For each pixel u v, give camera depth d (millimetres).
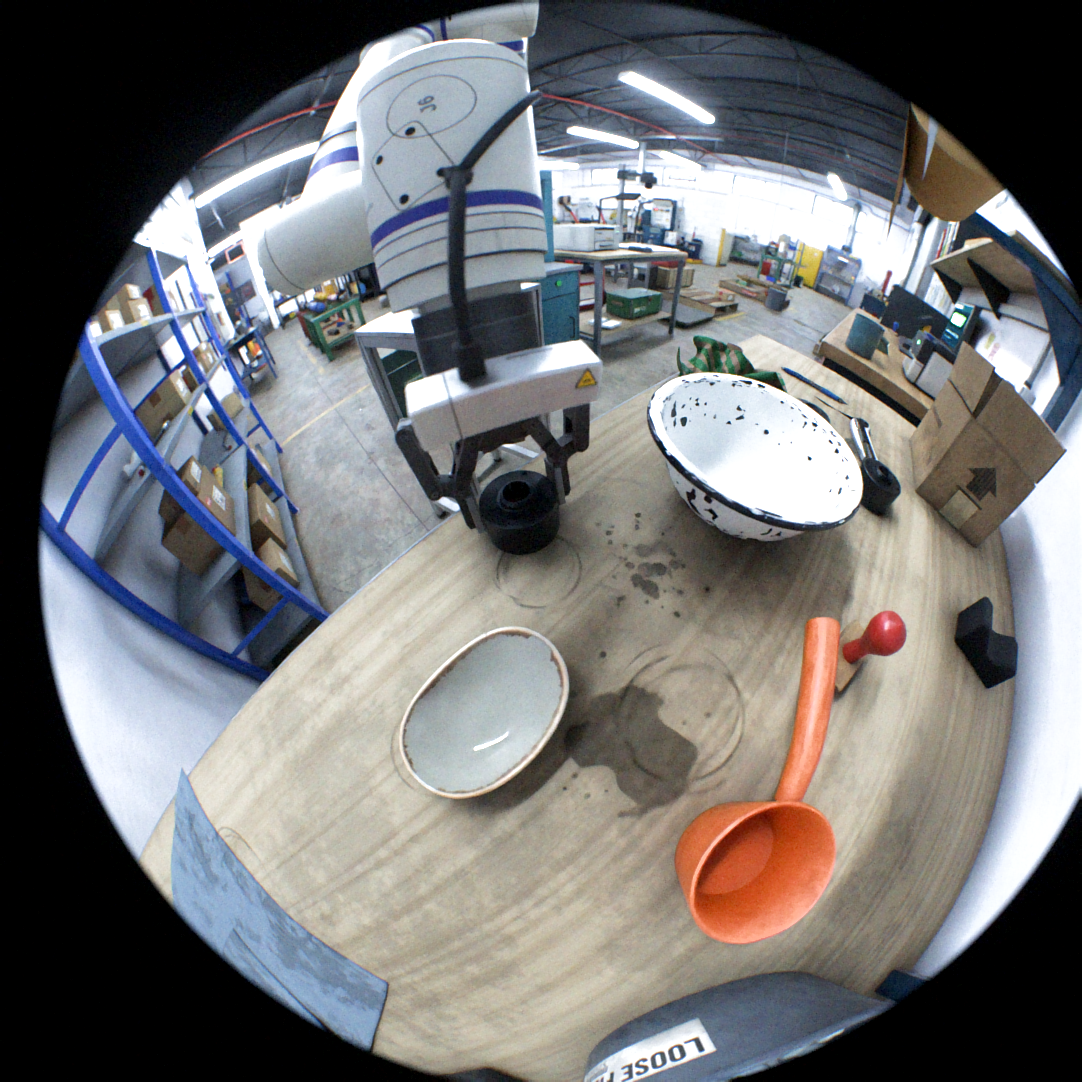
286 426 2001
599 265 1571
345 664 205
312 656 205
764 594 245
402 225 85
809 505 260
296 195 3125
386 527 1371
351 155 87
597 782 172
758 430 305
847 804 145
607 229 1543
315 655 206
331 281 4278
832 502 227
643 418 369
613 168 7709
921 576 251
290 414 2119
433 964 79
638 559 262
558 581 251
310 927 67
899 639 146
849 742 172
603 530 278
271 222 88
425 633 224
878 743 167
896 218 3277
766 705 196
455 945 94
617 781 172
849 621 228
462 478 217
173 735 255
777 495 295
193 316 575
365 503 1457
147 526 439
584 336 2092
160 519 532
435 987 64
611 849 147
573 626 231
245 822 106
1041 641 131
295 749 160
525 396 136
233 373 1117
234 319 4438
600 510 290
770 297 3775
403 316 676
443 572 253
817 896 77
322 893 94
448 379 126
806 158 3141
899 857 102
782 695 199
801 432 273
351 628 222
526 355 136
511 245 110
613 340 2508
